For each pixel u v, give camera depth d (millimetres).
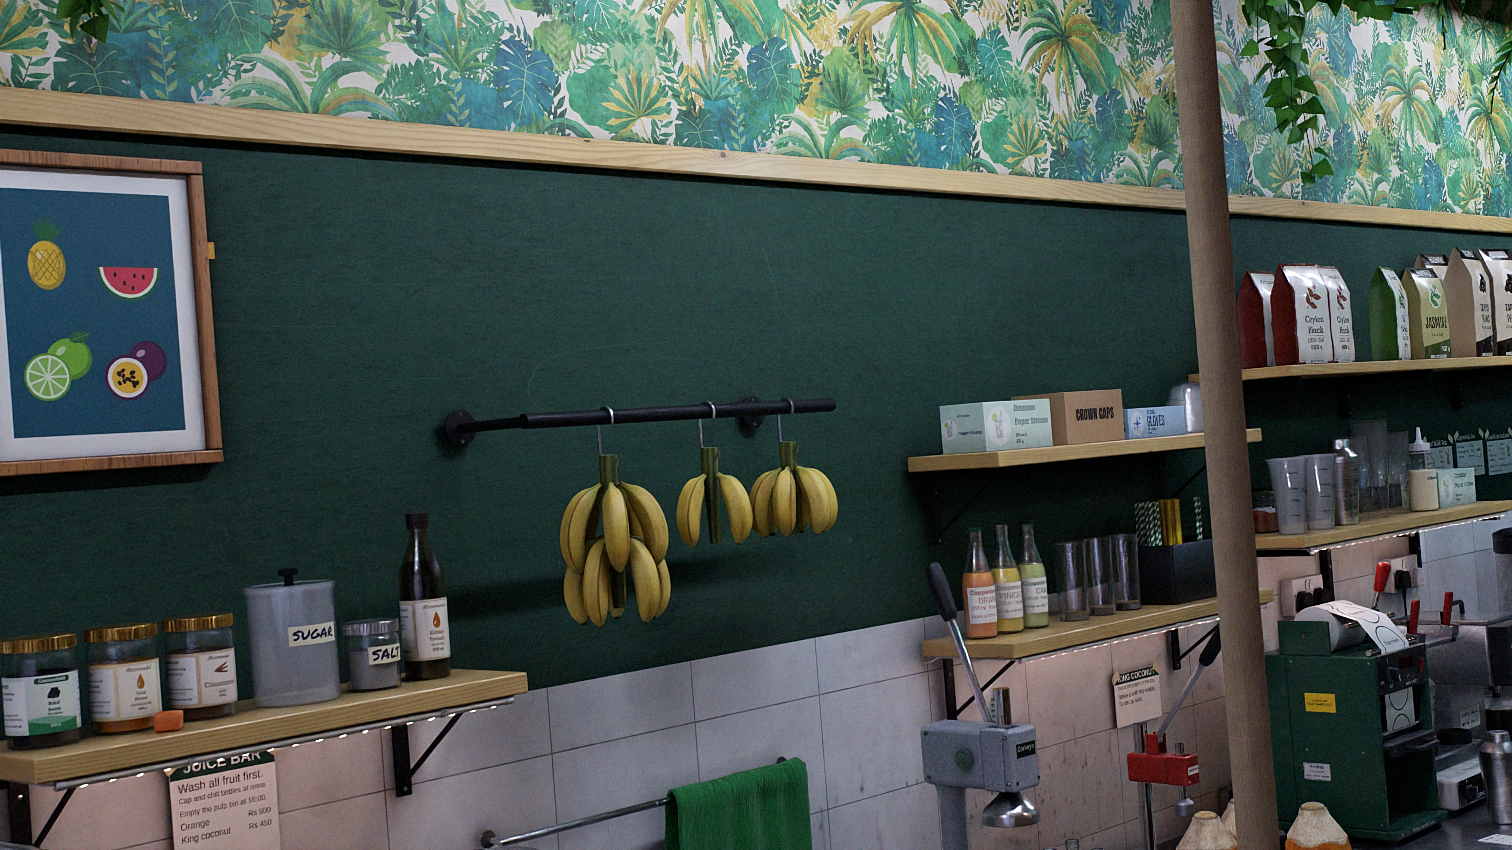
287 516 2511
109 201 2347
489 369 2769
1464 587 5103
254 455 2481
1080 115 3920
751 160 3172
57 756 2036
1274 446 4414
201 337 2418
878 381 3401
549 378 2849
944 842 3066
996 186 3665
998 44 3728
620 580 2678
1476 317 4761
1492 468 5278
